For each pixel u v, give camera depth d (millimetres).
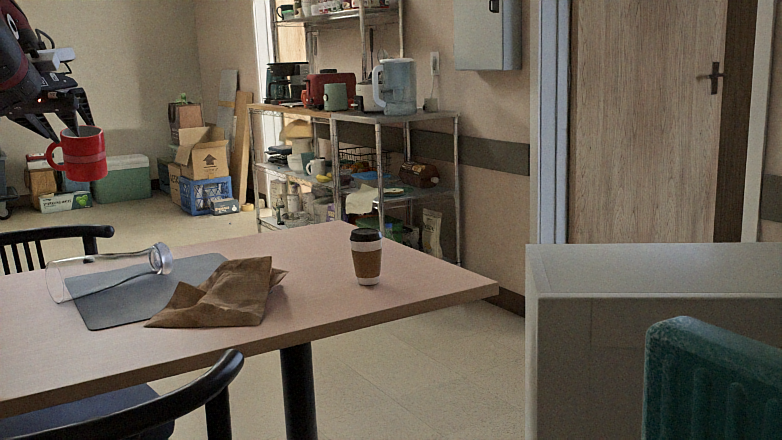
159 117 6779
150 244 4806
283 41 5562
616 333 1230
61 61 1427
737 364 380
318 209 4350
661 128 3253
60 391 1041
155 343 1189
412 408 2452
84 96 1513
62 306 1390
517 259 3226
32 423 1469
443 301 1369
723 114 3630
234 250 1747
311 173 4001
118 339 1212
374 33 4001
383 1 3676
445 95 3511
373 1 3732
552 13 2891
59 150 6383
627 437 1278
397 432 2301
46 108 1273
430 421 2362
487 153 3273
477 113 3316
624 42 3052
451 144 3503
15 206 6276
